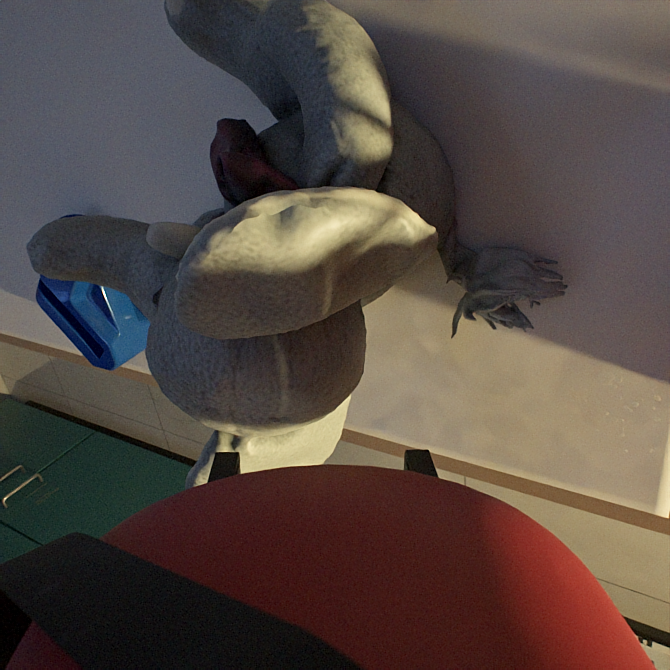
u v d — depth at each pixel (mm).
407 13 309
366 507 65
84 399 2511
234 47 325
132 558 55
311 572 55
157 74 417
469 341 386
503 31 290
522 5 280
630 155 287
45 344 701
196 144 429
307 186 268
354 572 55
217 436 277
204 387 228
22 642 64
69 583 53
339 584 54
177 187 460
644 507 376
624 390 346
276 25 279
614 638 59
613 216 304
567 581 63
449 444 438
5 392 2882
